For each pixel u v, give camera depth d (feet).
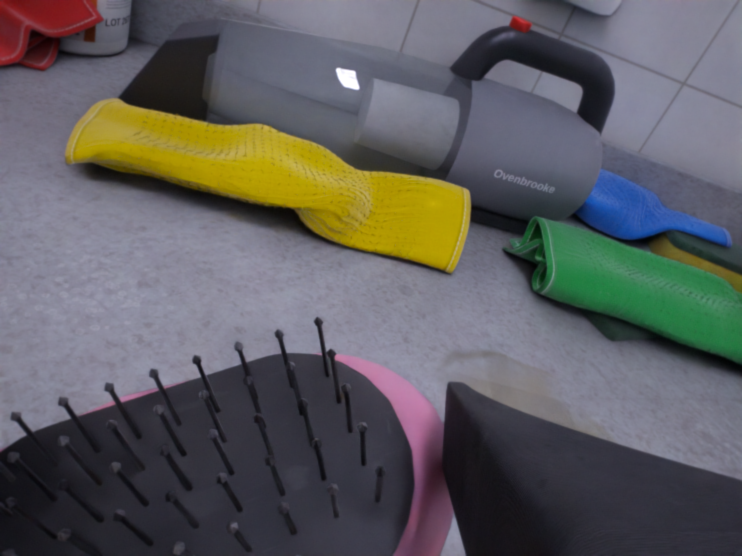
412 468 0.353
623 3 1.803
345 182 1.226
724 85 1.949
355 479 0.341
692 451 1.065
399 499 0.335
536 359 1.134
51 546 0.318
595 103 1.442
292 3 1.818
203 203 1.179
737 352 1.286
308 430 0.339
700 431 1.126
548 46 1.352
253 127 1.269
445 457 0.349
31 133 1.172
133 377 0.774
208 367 0.833
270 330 0.941
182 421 0.372
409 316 1.105
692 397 1.218
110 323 0.836
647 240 1.892
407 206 1.272
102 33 1.561
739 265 1.710
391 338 1.032
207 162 1.091
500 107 1.372
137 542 0.319
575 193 1.461
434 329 1.099
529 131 1.383
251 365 0.407
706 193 2.100
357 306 1.074
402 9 1.824
